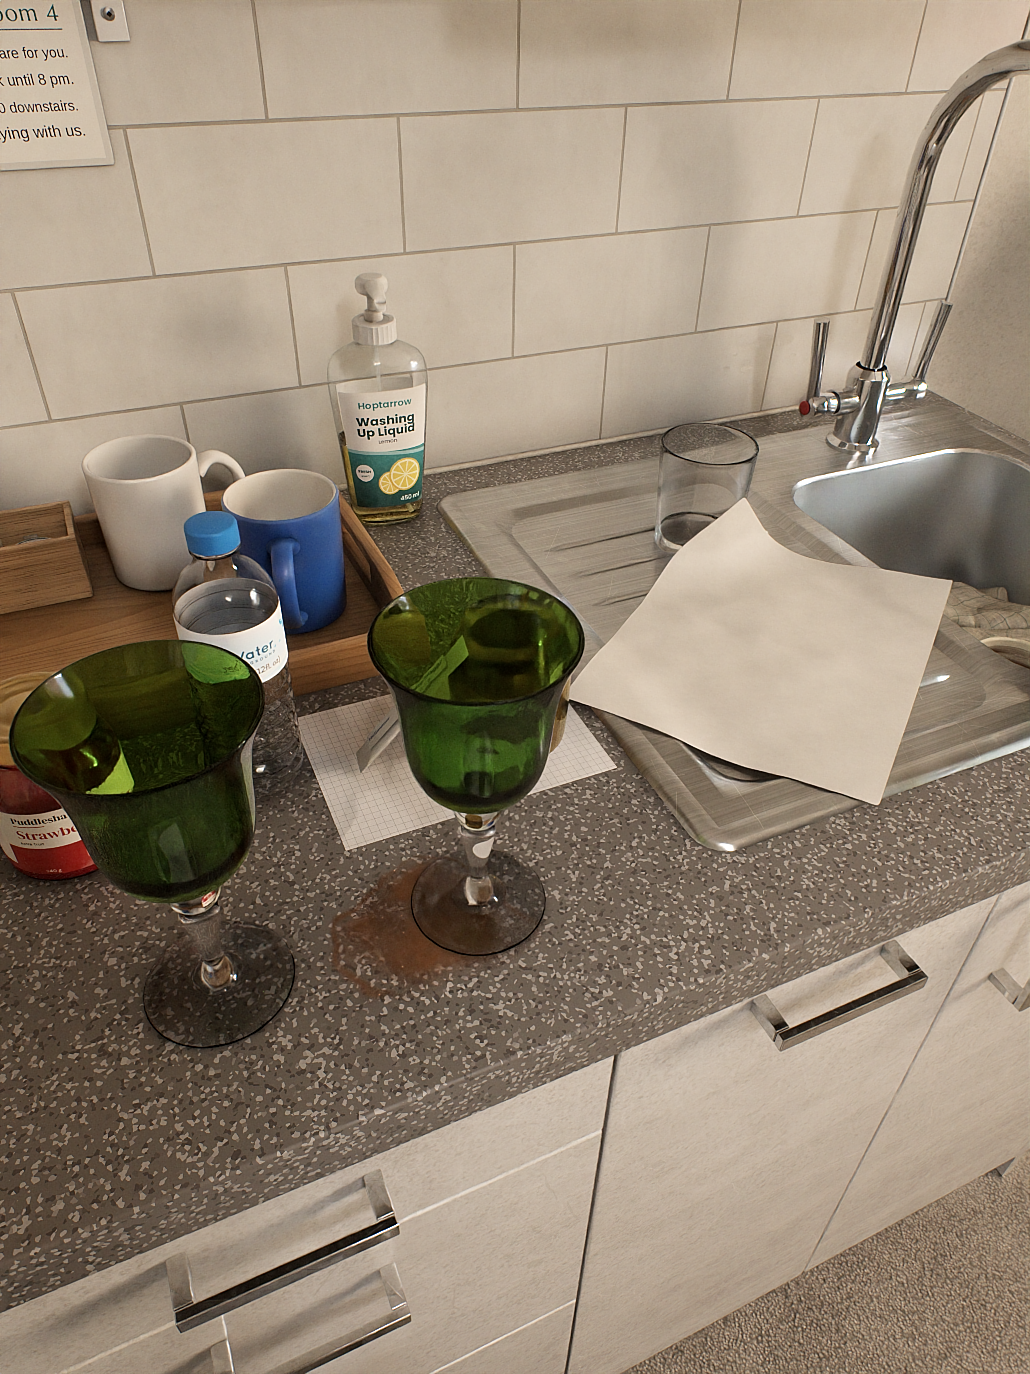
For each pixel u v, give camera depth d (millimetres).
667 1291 889
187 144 692
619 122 811
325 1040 462
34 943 501
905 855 564
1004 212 1049
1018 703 673
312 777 601
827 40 844
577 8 746
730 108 844
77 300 721
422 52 720
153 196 702
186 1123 429
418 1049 460
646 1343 967
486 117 765
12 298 703
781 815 581
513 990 487
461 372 884
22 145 650
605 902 531
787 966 525
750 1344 1149
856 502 977
